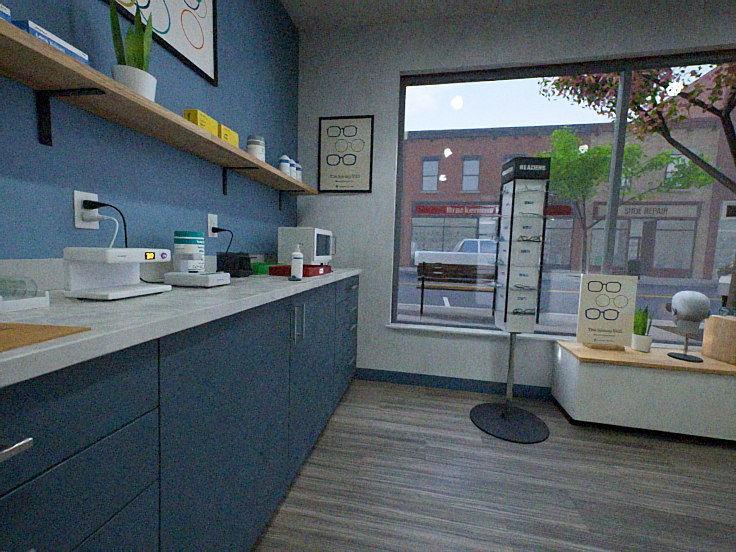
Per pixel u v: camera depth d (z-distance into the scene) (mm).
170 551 707
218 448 851
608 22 2154
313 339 1527
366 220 2539
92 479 532
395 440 1815
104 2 1075
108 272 881
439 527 1261
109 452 557
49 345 452
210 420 813
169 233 1365
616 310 2144
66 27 970
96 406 531
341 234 2585
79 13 1003
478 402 2308
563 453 1758
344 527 1246
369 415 2076
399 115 2520
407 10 2276
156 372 643
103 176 1087
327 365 1768
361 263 2571
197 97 1493
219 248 1690
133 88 1023
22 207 882
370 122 2470
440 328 2504
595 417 1971
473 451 1742
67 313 649
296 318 1315
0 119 834
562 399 2169
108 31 1089
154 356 636
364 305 2590
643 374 1907
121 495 584
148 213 1261
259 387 1045
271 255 2210
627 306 2137
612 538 1249
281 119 2307
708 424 1866
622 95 2240
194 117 1314
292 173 2212
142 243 1241
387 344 2578
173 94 1358
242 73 1827
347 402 2241
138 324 578
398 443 1788
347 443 1773
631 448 1833
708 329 2066
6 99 844
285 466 1280
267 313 1074
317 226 2617
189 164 1460
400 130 2526
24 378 418
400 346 2559
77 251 780
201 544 806
